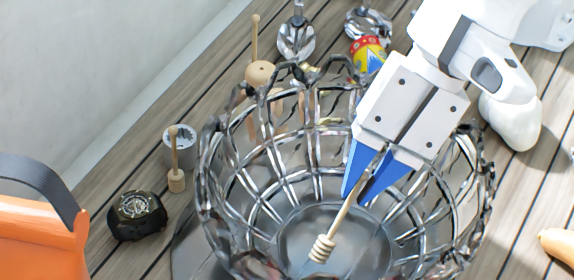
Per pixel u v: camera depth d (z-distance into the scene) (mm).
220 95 1196
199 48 1267
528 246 1042
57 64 993
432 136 828
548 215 1075
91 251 1016
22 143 992
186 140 1105
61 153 1079
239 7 1332
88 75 1063
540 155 1143
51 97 1009
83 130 1105
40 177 632
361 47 1205
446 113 817
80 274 721
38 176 632
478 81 755
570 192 1102
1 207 669
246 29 1290
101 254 1013
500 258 1029
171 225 1046
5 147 964
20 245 679
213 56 1248
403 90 806
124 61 1128
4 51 893
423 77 794
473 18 751
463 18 751
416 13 824
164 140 1078
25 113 974
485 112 1162
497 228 1059
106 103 1130
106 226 1041
